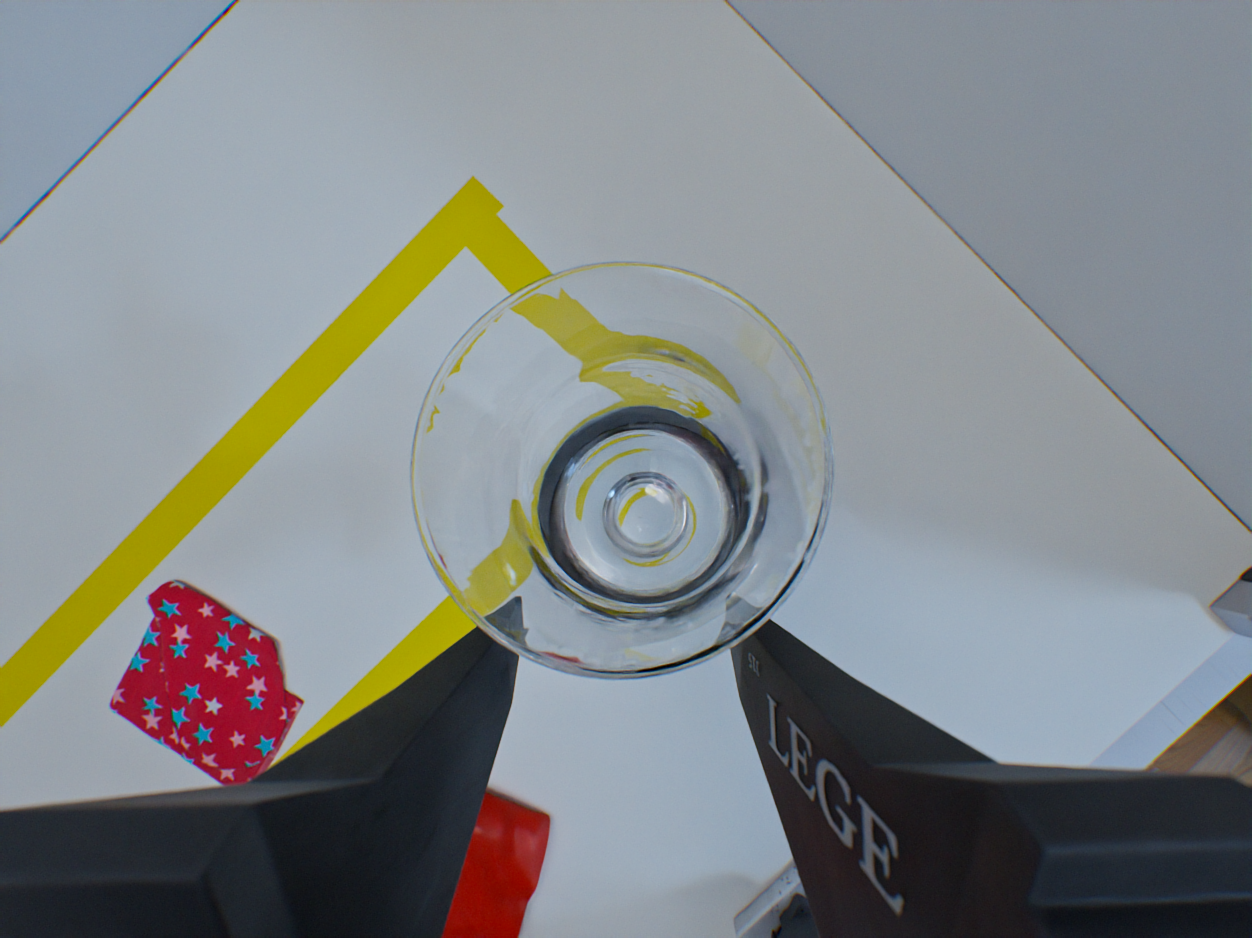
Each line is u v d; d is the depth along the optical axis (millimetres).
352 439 411
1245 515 378
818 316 396
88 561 420
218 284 416
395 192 410
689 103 400
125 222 419
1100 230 306
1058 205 315
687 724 401
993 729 392
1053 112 279
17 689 423
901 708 77
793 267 397
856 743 70
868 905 68
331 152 412
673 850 402
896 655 395
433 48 408
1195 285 288
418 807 74
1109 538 388
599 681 404
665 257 401
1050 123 284
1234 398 319
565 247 404
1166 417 368
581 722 405
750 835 399
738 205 399
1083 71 255
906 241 394
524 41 405
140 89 413
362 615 411
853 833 70
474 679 91
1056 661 390
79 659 421
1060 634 390
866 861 67
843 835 72
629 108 402
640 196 402
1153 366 346
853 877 71
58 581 421
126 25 379
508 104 406
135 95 414
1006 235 359
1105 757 392
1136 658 388
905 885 60
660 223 401
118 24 376
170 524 417
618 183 402
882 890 64
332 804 56
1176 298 301
